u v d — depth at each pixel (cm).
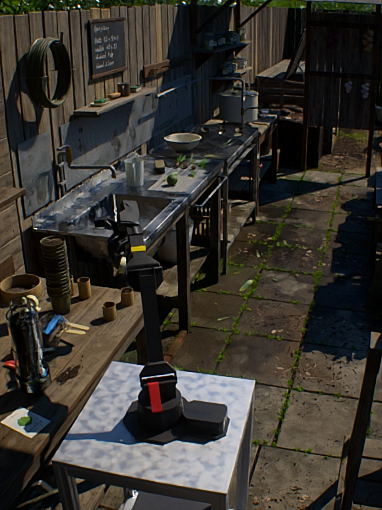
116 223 183.5
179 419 154.5
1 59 230.5
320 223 504.7
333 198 566.8
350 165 681.1
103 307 203.5
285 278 408.0
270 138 619.8
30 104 257.4
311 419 269.3
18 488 140.1
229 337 338.2
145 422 153.1
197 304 376.3
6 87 237.3
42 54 240.0
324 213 527.9
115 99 325.1
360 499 181.5
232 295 387.8
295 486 229.6
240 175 559.5
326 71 599.1
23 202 263.5
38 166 270.4
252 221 506.0
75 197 304.4
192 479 137.6
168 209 287.9
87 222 290.8
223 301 379.2
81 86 301.5
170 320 356.7
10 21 231.4
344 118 615.7
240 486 191.5
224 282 404.2
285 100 719.0
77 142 304.7
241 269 422.6
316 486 229.2
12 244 243.3
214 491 133.8
